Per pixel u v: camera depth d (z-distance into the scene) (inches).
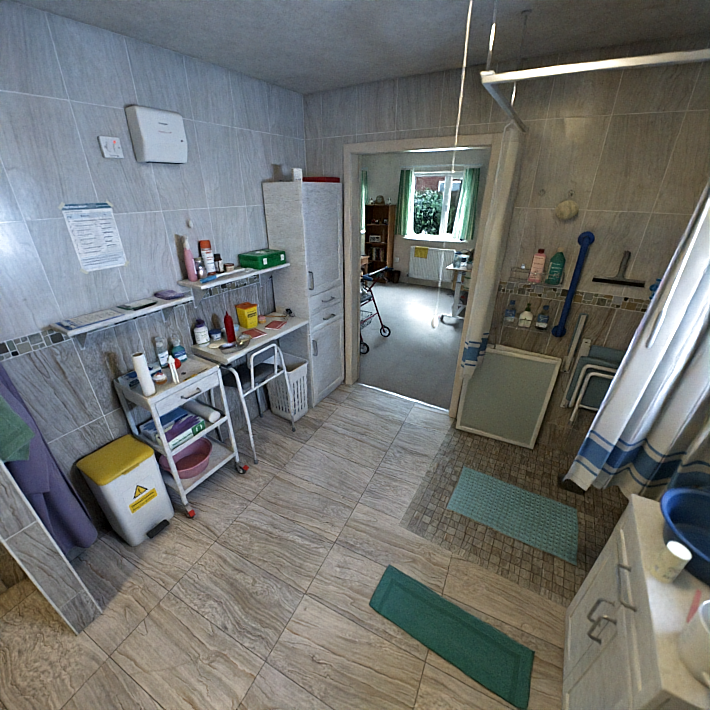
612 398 45.99
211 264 79.47
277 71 76.16
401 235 259.78
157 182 67.44
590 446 49.64
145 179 65.34
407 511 78.57
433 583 63.82
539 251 77.42
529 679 50.12
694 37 54.47
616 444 47.92
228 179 81.37
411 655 53.55
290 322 98.07
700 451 42.98
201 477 77.87
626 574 39.02
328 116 93.59
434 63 71.45
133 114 58.36
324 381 117.38
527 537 71.99
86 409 65.98
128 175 62.60
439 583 63.81
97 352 65.37
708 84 55.80
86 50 52.57
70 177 55.15
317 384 113.82
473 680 50.51
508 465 91.52
